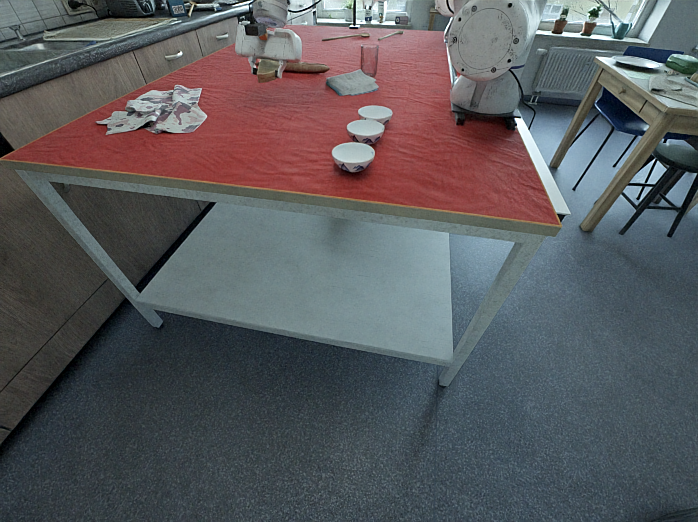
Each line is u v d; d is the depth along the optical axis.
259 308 1.123
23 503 0.880
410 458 0.985
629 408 1.086
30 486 0.911
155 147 0.741
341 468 0.965
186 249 1.338
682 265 1.591
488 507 0.893
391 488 0.928
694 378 1.159
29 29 1.232
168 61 1.328
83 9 1.422
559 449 0.998
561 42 2.902
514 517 0.875
